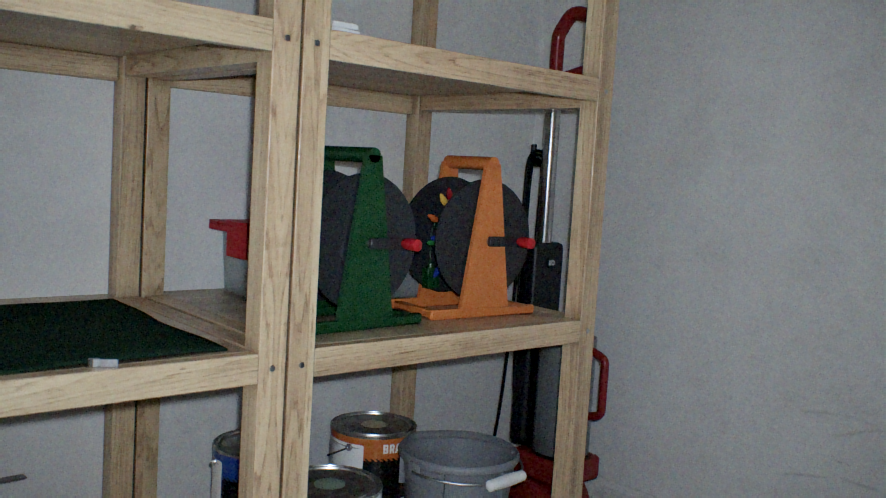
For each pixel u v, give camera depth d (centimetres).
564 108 148.4
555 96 149.6
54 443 139.8
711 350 170.8
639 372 183.6
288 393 108.8
